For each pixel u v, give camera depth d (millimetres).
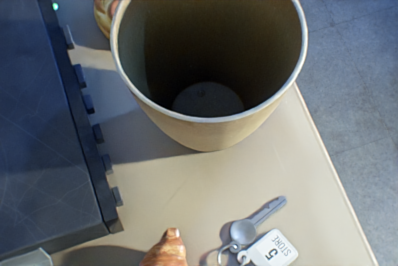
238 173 620
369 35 1533
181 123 481
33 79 601
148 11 551
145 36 566
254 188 614
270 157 626
